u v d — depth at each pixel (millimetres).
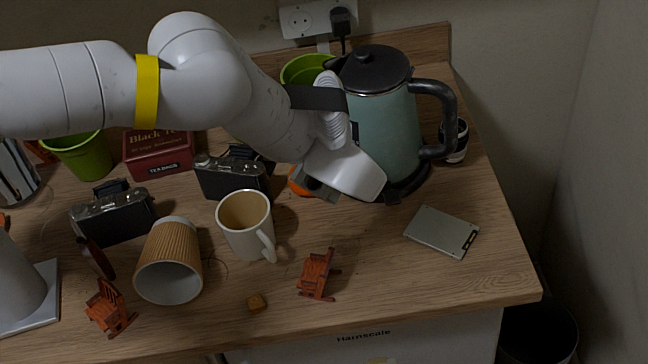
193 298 951
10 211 1142
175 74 487
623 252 1299
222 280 981
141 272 948
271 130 613
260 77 594
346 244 998
